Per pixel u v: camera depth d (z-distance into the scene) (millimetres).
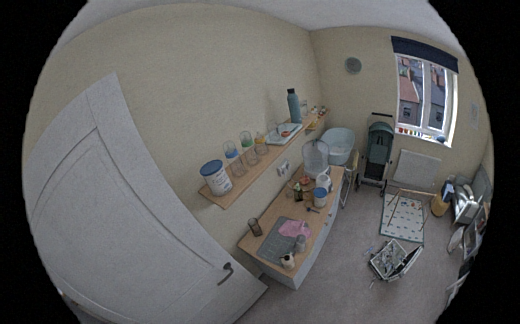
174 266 447
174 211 436
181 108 547
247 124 869
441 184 991
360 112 1623
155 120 472
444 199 761
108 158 254
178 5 324
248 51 740
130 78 339
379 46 903
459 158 574
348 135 1812
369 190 1903
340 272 1157
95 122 200
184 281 487
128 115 275
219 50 598
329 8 597
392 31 627
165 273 414
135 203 332
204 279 577
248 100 835
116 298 206
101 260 210
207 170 569
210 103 651
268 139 949
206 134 673
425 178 1191
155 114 466
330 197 1081
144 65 363
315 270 1286
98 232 223
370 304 685
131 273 298
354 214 1693
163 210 404
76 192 169
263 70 877
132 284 291
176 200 437
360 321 574
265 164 725
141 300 303
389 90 1165
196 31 466
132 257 312
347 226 1595
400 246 966
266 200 1182
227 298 758
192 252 516
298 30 1141
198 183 686
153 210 377
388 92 1190
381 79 1161
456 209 523
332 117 1954
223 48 610
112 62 250
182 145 589
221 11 503
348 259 1243
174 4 306
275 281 1306
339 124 1943
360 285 929
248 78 795
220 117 714
